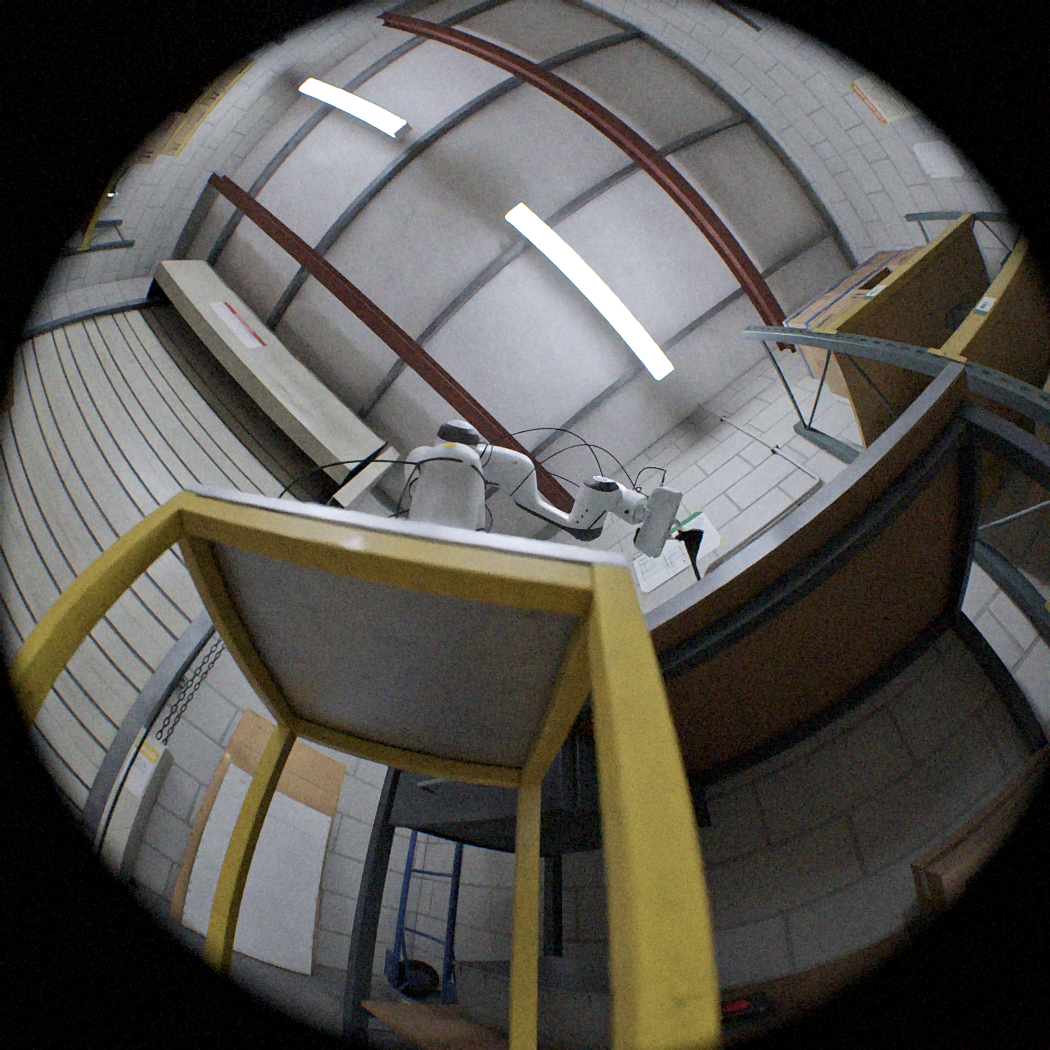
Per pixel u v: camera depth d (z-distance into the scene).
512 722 0.327
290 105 0.746
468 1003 0.183
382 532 0.212
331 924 0.533
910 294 0.586
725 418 1.916
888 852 0.246
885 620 0.444
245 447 1.661
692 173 1.413
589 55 0.822
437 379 1.991
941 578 0.402
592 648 0.182
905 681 0.503
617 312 1.666
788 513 1.176
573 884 0.700
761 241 1.626
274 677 0.319
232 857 0.155
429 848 1.128
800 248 1.529
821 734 0.606
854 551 0.325
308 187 1.343
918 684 0.466
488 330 2.069
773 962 0.194
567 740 0.457
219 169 0.846
